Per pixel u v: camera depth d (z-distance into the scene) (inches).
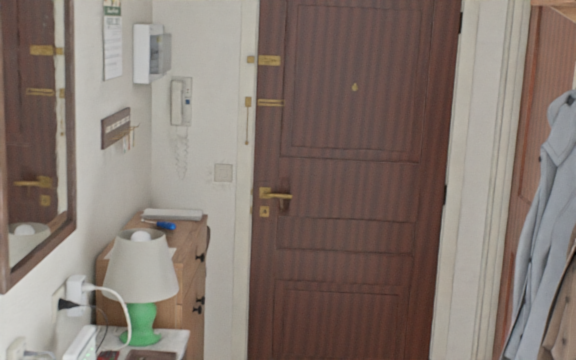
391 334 136.98
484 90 127.10
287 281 135.79
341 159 130.38
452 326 136.15
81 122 87.71
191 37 126.51
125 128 107.80
